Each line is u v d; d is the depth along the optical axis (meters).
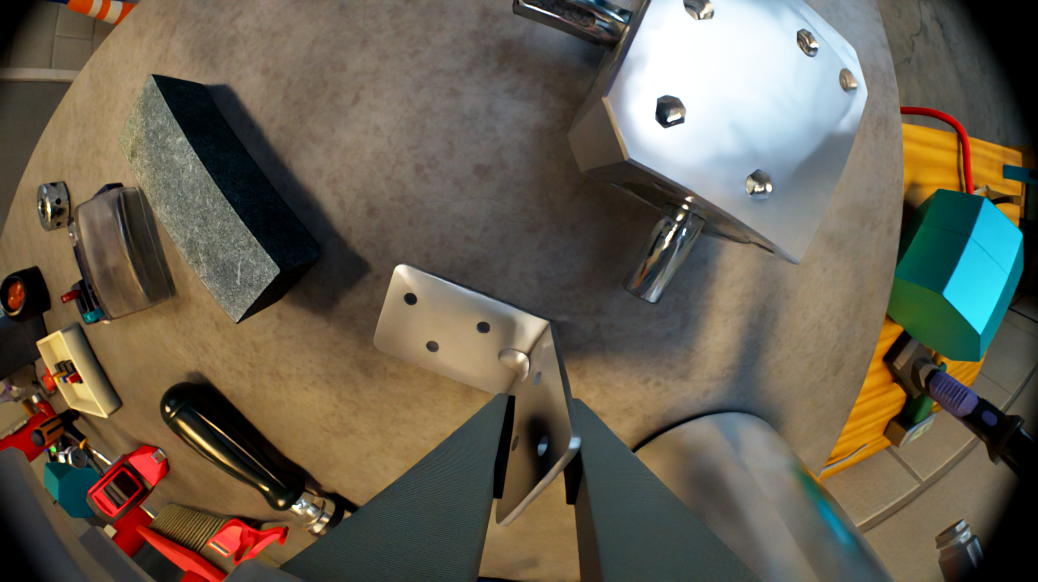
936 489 0.160
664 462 0.112
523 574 0.192
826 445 0.134
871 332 0.105
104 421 0.193
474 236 0.103
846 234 0.091
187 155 0.072
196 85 0.081
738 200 0.052
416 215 0.101
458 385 0.125
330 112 0.090
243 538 0.182
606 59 0.067
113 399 0.159
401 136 0.092
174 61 0.080
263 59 0.082
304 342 0.123
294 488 0.142
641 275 0.078
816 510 0.063
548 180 0.095
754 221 0.053
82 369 0.136
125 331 0.135
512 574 0.192
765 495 0.076
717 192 0.052
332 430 0.141
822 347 0.110
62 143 0.089
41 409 0.235
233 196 0.079
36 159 0.092
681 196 0.058
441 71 0.085
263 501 0.183
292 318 0.119
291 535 0.202
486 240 0.103
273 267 0.084
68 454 0.219
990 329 0.076
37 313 0.126
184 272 0.115
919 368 0.179
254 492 0.179
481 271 0.107
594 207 0.097
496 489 0.060
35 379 0.217
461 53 0.082
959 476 0.142
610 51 0.063
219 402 0.144
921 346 0.182
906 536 0.144
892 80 0.063
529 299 0.110
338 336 0.120
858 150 0.079
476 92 0.087
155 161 0.072
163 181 0.075
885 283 0.096
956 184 0.139
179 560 0.176
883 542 0.162
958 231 0.100
